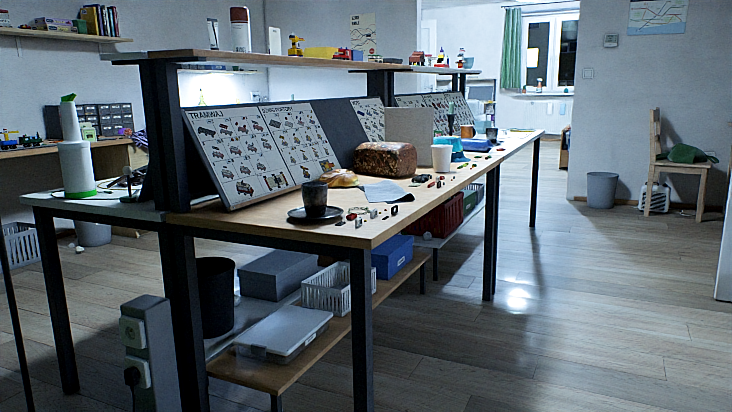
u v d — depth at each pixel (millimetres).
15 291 2866
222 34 5282
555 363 2034
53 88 3764
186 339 1551
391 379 1941
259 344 1653
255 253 3440
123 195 1710
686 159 3982
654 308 2510
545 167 6711
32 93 3635
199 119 1491
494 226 2621
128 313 1422
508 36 9426
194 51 1291
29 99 3620
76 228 3622
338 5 5445
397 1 5162
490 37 9826
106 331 2371
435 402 1797
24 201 1724
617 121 4537
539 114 9607
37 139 3156
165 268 1526
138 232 3884
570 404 1775
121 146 3706
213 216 1410
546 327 2332
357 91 5556
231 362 1662
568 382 1905
